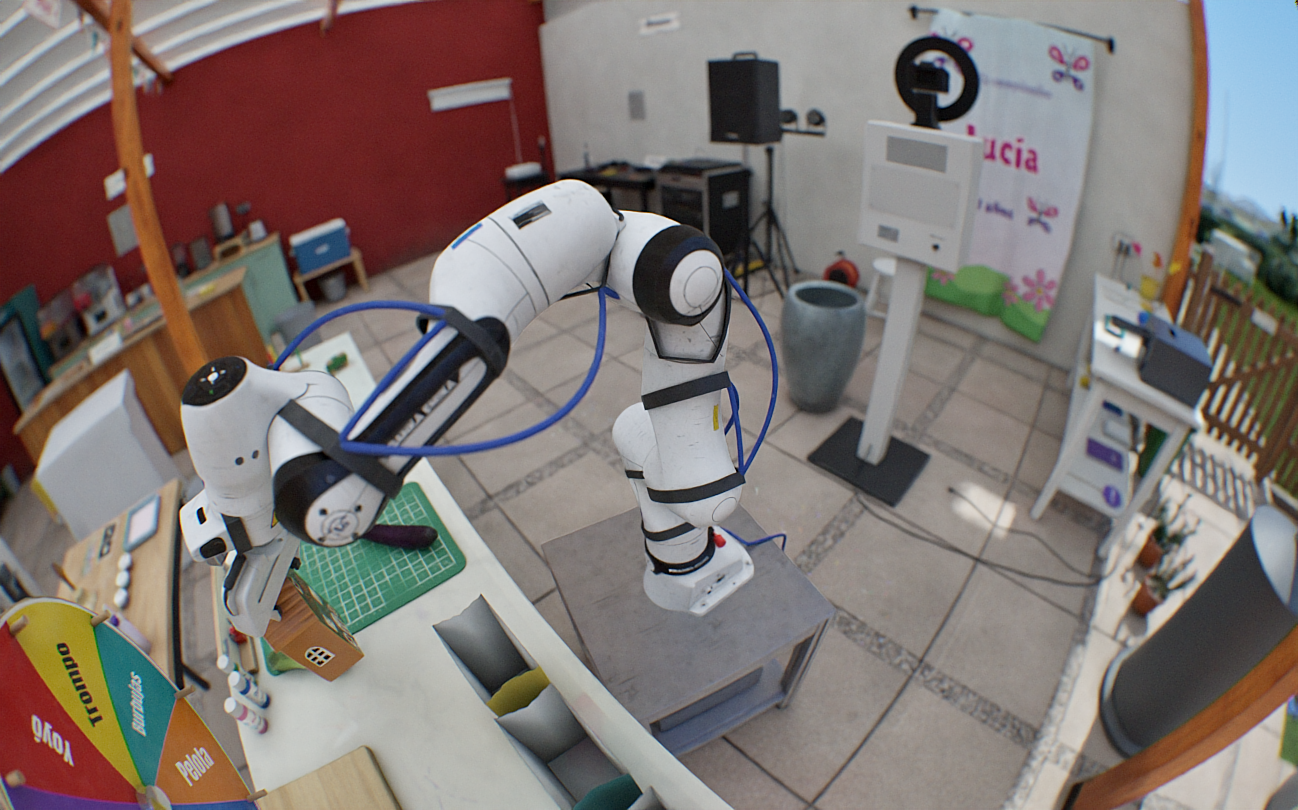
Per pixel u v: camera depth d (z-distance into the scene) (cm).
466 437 227.5
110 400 117.3
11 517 135.7
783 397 238.3
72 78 93.4
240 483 31.3
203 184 299.4
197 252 299.2
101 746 9.7
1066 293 220.8
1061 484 142.0
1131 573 118.4
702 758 104.0
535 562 164.3
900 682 113.9
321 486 30.0
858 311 191.0
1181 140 117.5
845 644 128.2
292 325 277.2
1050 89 165.9
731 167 346.6
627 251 46.8
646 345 62.2
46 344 189.9
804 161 329.7
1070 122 169.1
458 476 204.1
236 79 274.9
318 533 30.6
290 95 326.2
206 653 114.8
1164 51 97.7
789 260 384.9
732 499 64.3
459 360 35.9
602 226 43.7
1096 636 104.3
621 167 447.4
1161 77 108.8
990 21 167.9
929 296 291.0
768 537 98.8
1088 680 92.8
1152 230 157.7
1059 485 142.0
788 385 225.6
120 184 224.1
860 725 105.4
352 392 159.6
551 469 205.7
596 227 43.3
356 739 48.5
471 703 56.0
